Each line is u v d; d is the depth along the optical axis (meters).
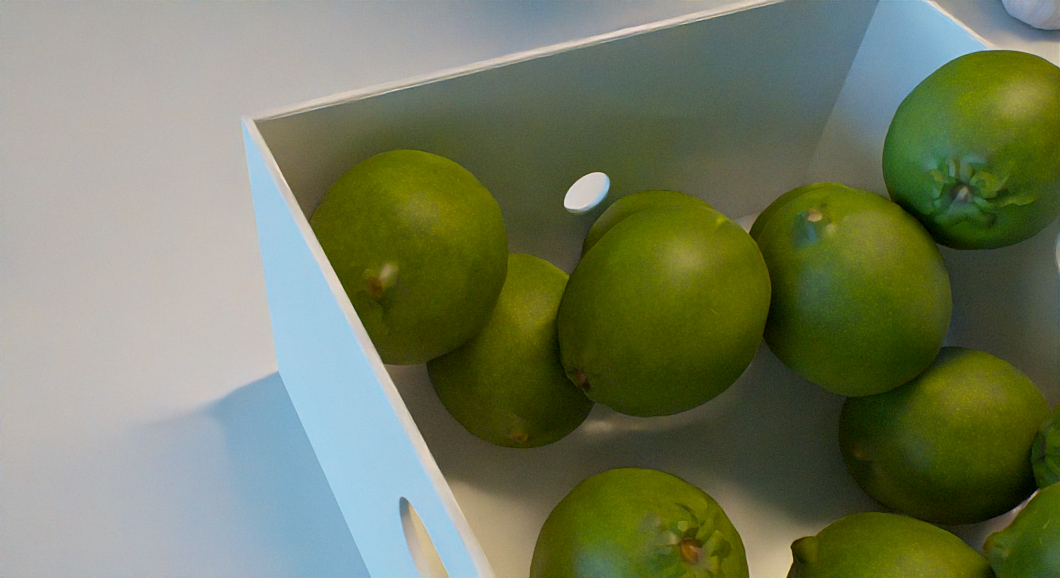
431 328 0.270
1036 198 0.283
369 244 0.262
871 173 0.406
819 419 0.370
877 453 0.319
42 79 0.455
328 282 0.235
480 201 0.280
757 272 0.285
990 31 0.578
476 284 0.274
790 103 0.395
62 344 0.359
